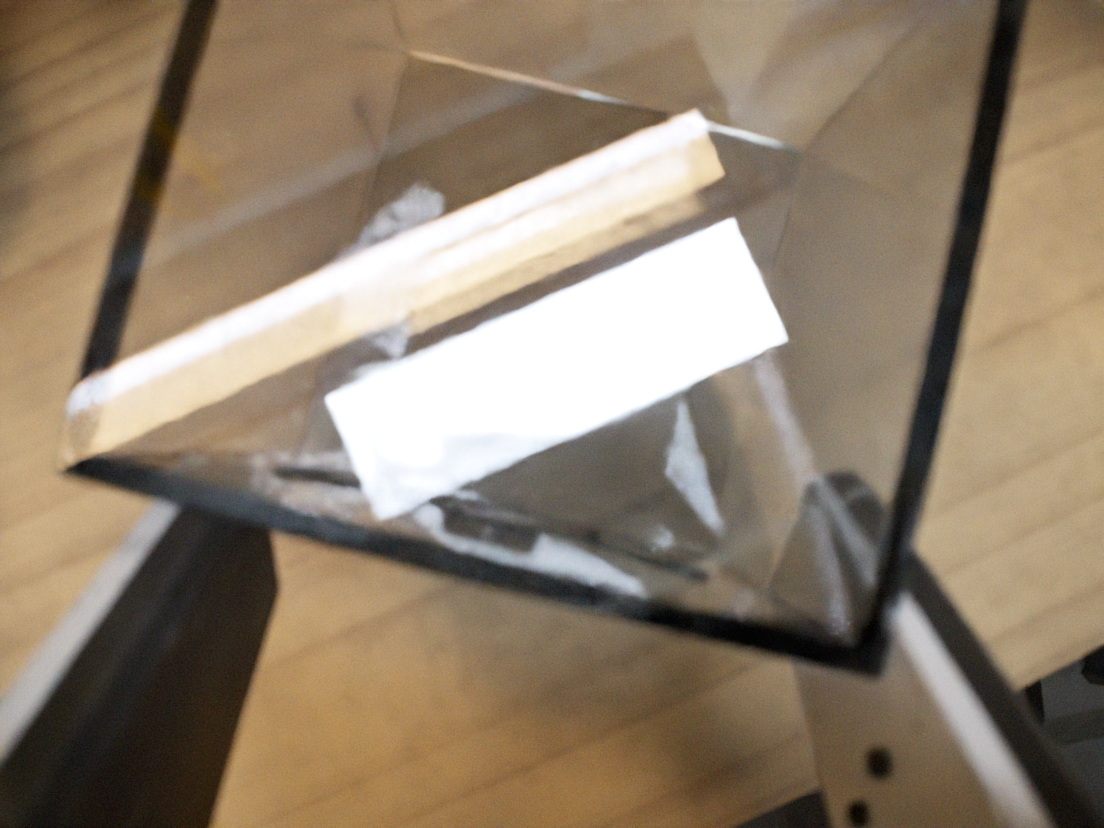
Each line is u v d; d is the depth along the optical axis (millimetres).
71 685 65
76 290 152
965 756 62
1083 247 155
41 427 152
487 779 151
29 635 151
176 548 83
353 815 151
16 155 153
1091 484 154
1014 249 154
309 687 151
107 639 70
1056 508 153
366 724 151
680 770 152
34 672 66
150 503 152
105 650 69
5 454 151
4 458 151
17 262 152
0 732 60
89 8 153
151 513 89
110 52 153
